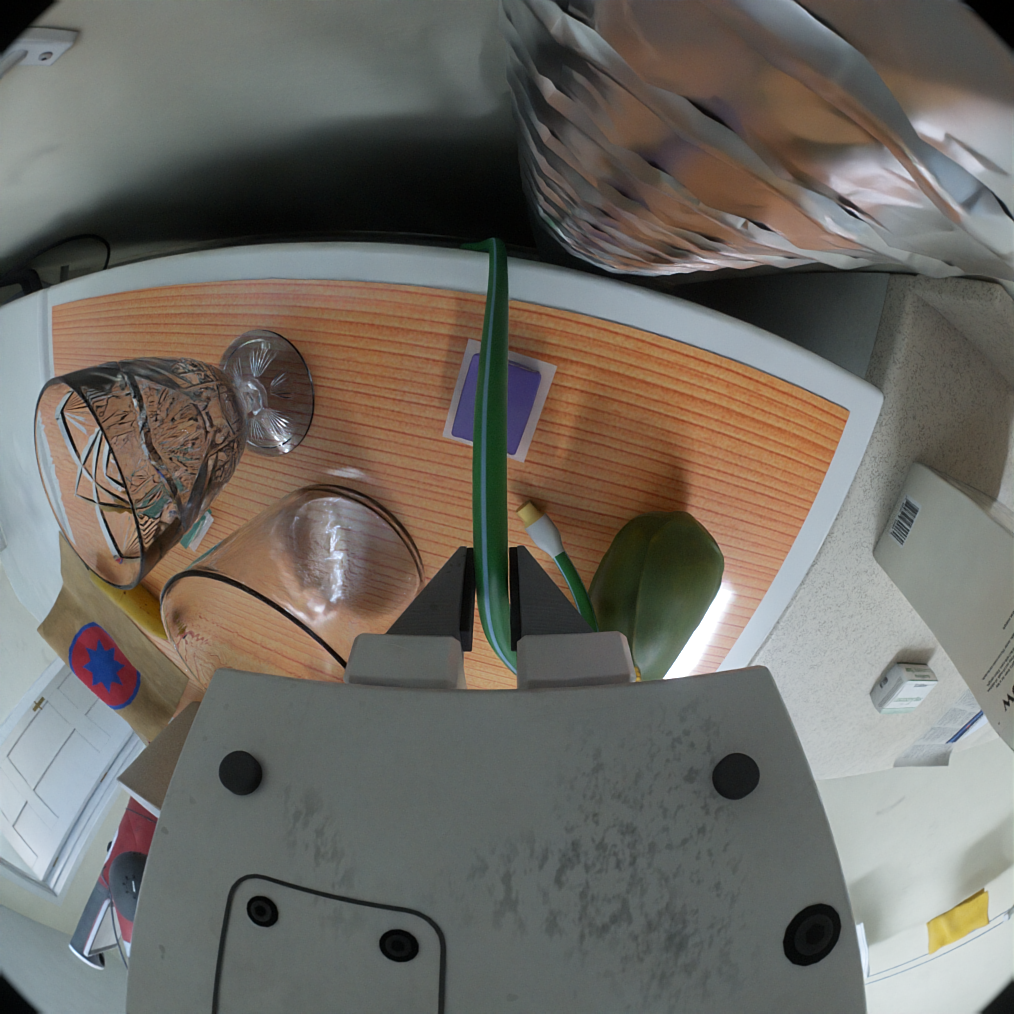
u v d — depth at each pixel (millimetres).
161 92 85
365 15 75
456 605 83
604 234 103
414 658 68
